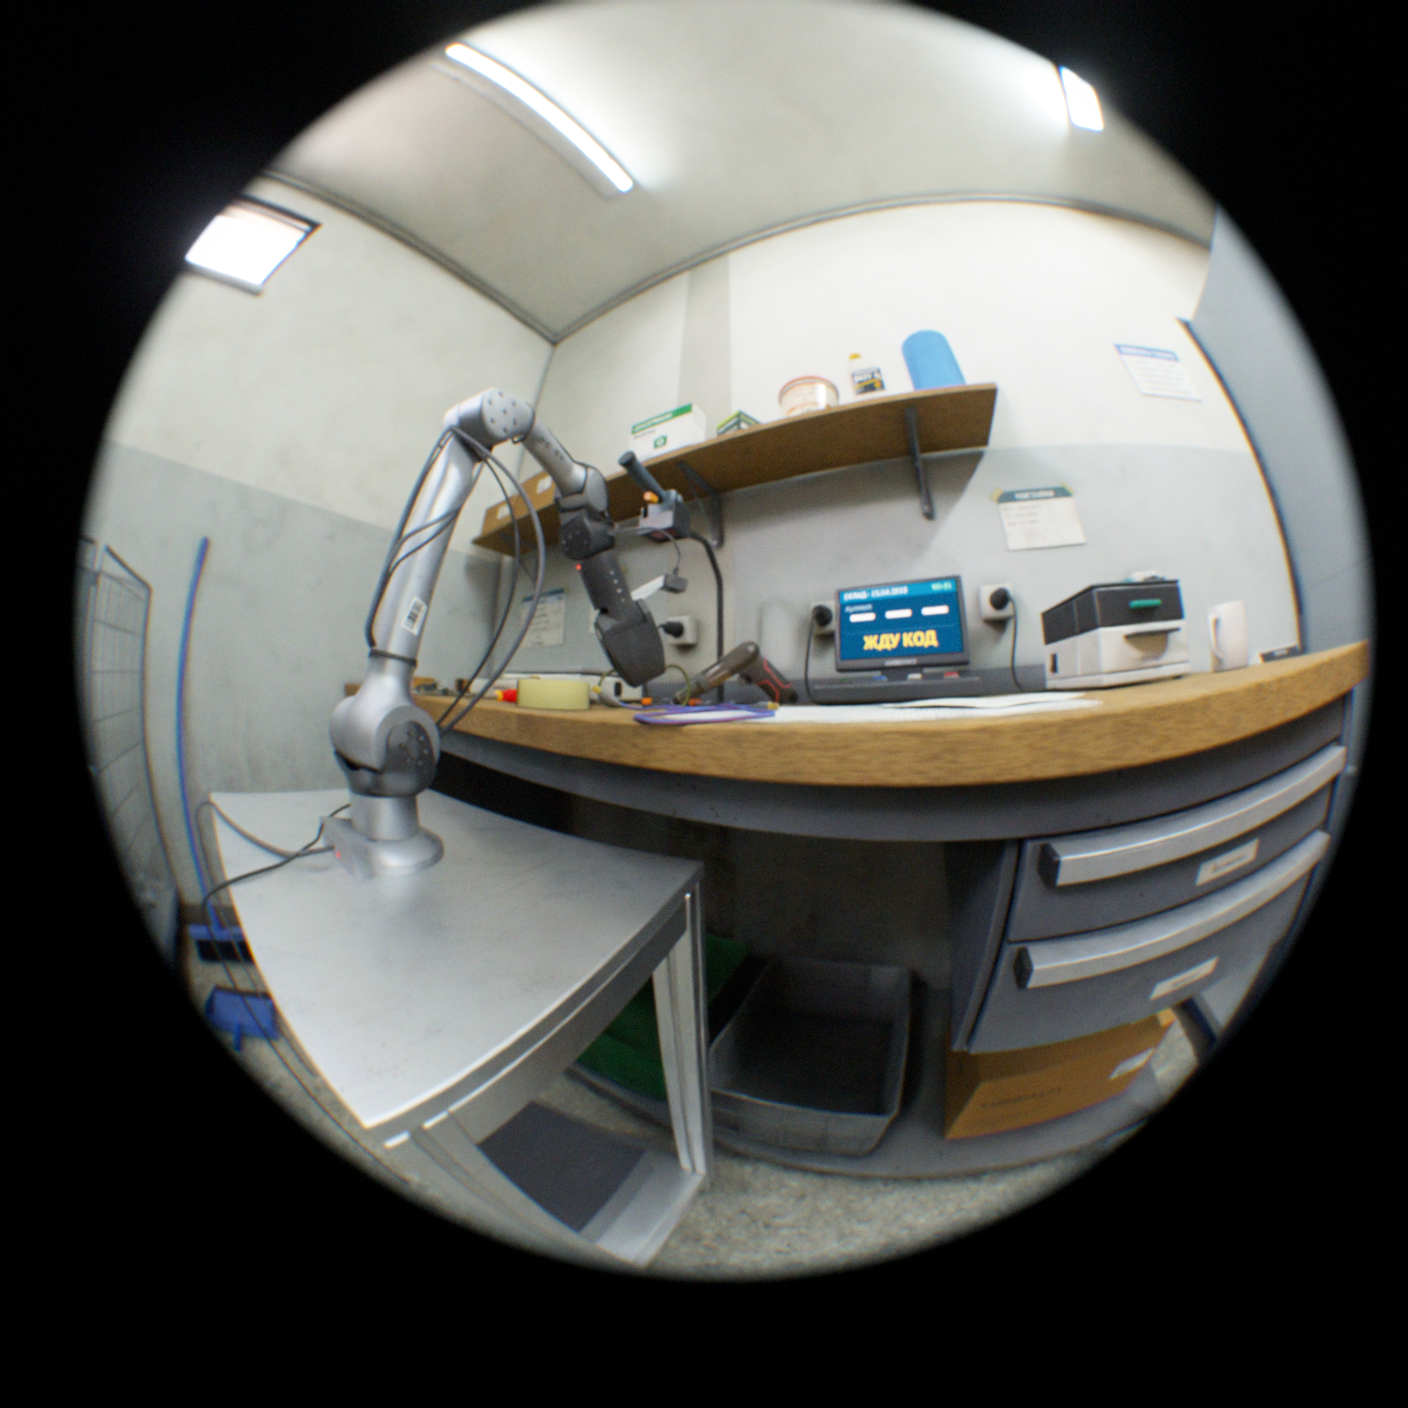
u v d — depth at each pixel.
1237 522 0.386
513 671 0.876
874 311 0.979
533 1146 0.148
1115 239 0.465
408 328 1.050
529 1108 0.226
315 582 0.871
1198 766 0.132
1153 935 0.102
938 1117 0.218
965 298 0.833
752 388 1.144
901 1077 0.272
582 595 1.337
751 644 0.722
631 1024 0.560
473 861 0.257
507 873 0.250
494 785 0.946
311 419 0.764
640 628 0.597
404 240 0.824
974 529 0.794
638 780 0.350
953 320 0.851
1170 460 0.518
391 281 0.877
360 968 0.087
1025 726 0.190
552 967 0.147
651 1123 0.343
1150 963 0.100
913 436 0.785
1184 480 0.495
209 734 0.433
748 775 0.267
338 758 0.219
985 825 0.215
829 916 0.801
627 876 0.278
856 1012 0.565
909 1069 0.367
